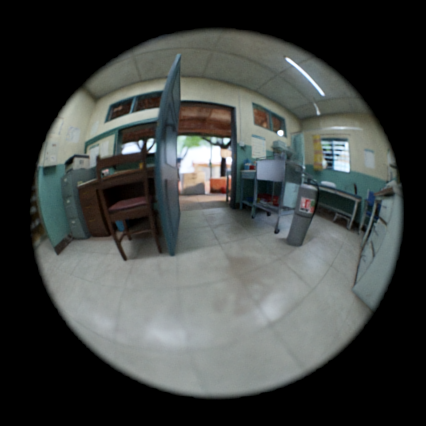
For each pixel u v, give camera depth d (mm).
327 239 874
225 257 821
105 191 884
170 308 386
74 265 294
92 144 703
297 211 833
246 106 1346
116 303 284
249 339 229
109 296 300
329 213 1737
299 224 822
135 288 445
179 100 889
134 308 314
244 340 228
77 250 475
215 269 699
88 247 614
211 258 809
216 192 3892
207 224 1405
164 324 286
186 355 146
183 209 2012
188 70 617
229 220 1532
